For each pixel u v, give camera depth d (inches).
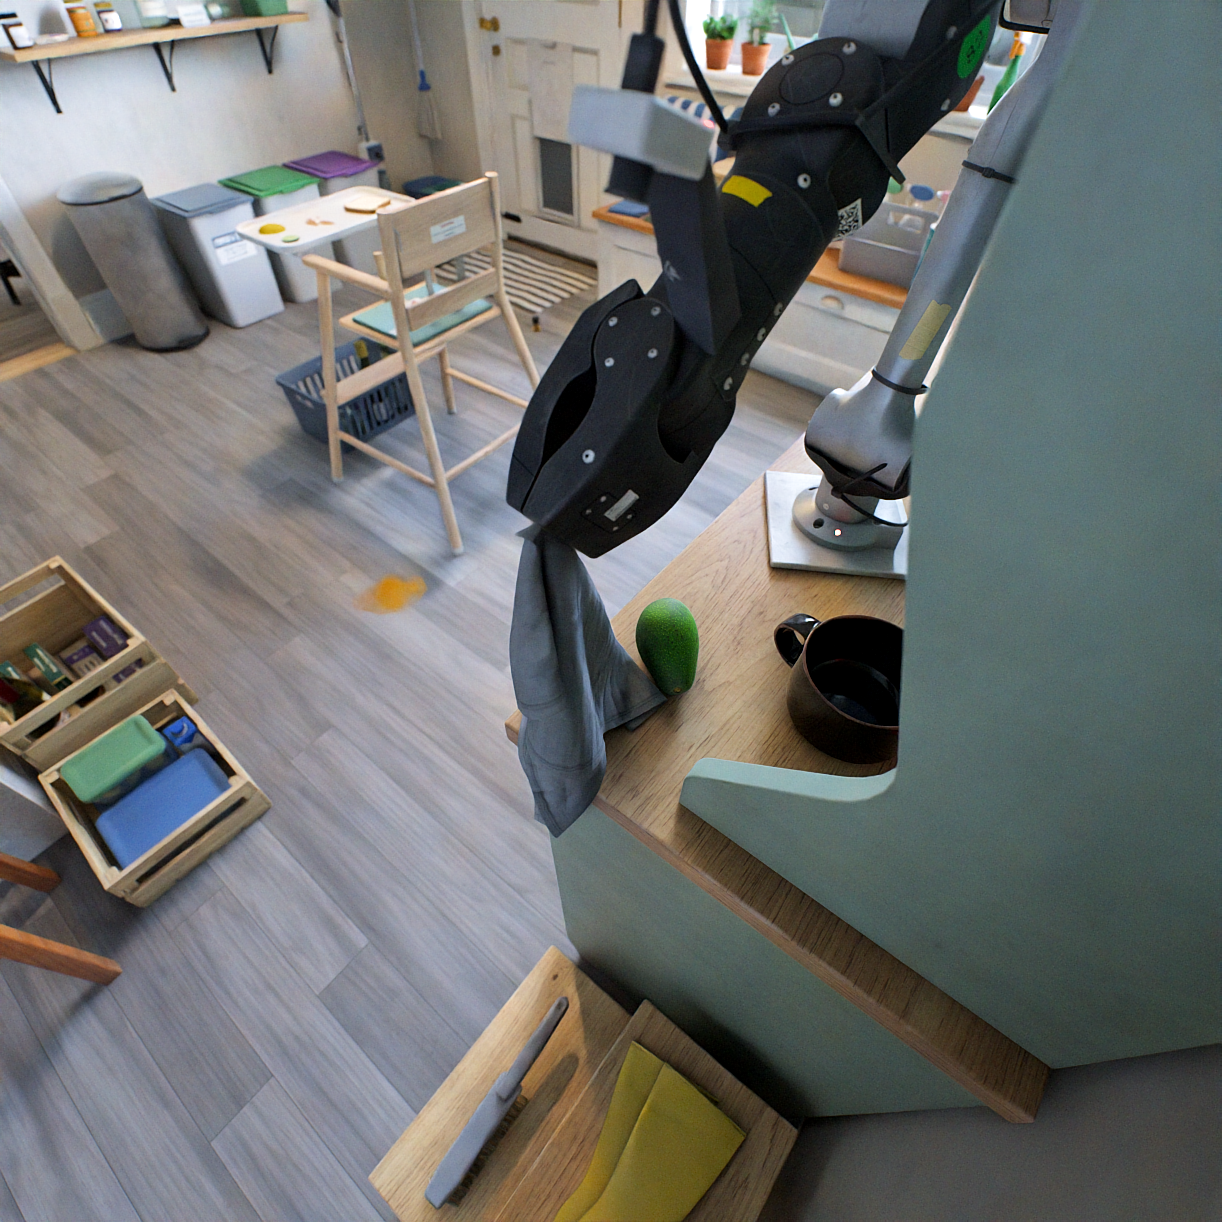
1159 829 8.94
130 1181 38.22
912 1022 15.66
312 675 63.73
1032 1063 15.08
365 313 67.35
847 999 16.84
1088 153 5.26
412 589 71.57
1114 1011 12.10
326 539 76.75
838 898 16.57
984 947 13.63
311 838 52.93
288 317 115.49
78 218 90.26
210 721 60.05
